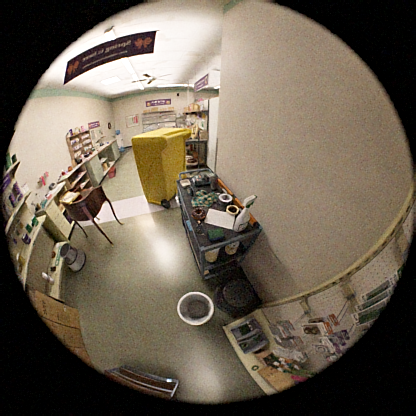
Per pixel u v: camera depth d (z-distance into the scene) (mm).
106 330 477
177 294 1086
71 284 711
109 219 1842
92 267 1079
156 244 1590
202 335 722
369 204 182
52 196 932
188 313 884
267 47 289
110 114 4093
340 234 314
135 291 1020
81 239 1370
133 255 1399
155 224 1877
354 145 204
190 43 1028
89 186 2452
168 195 2035
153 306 926
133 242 1562
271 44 253
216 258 990
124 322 667
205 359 473
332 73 126
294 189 547
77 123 1781
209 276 1168
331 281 288
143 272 1237
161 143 1409
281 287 682
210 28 580
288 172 562
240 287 909
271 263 793
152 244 1582
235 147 979
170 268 1336
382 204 120
